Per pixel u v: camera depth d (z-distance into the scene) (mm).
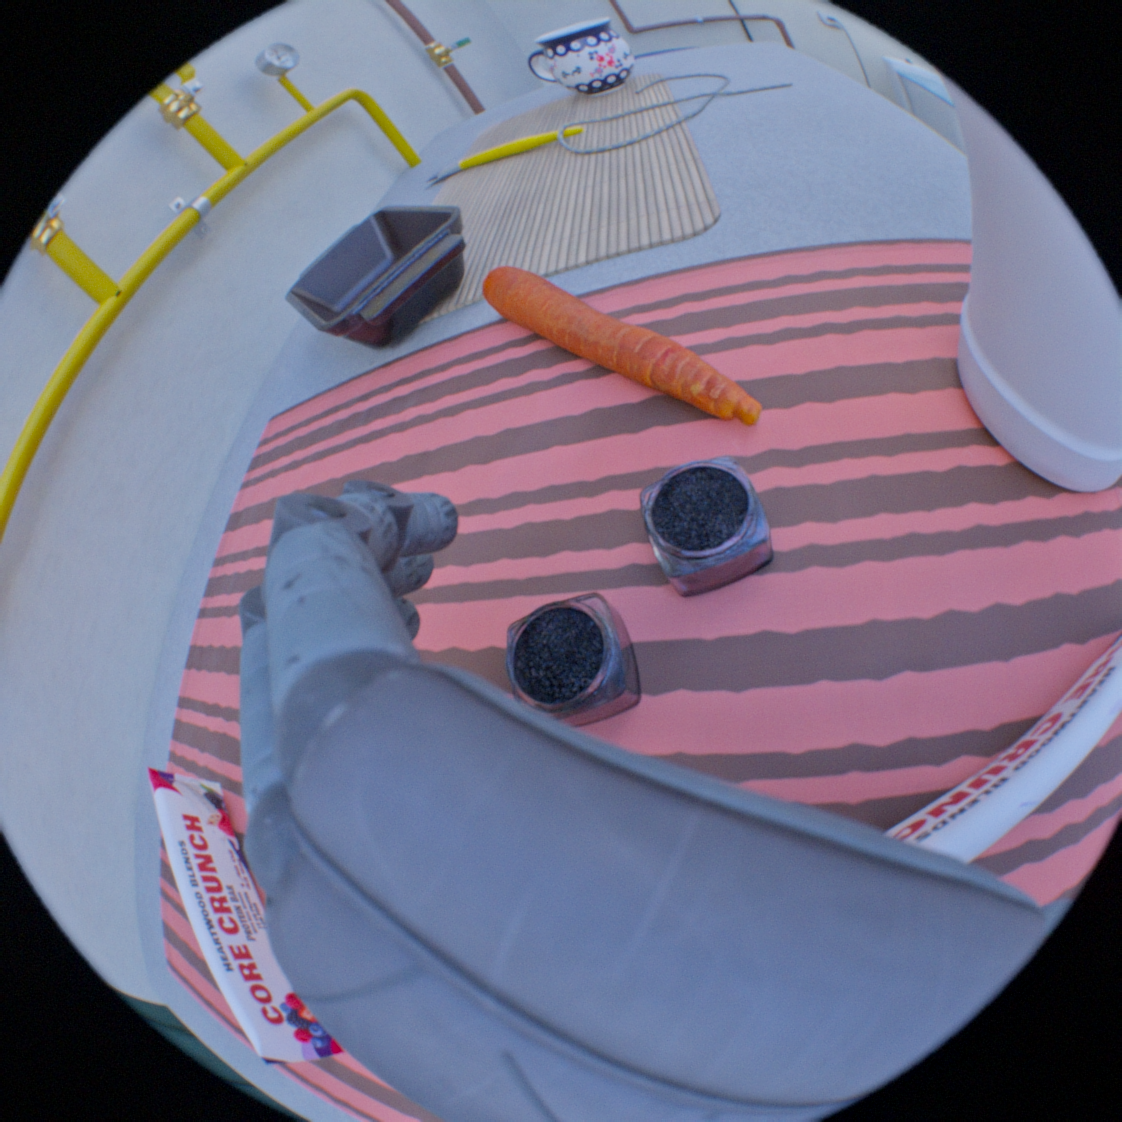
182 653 275
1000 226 69
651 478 177
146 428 295
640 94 384
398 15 528
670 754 136
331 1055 114
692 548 138
